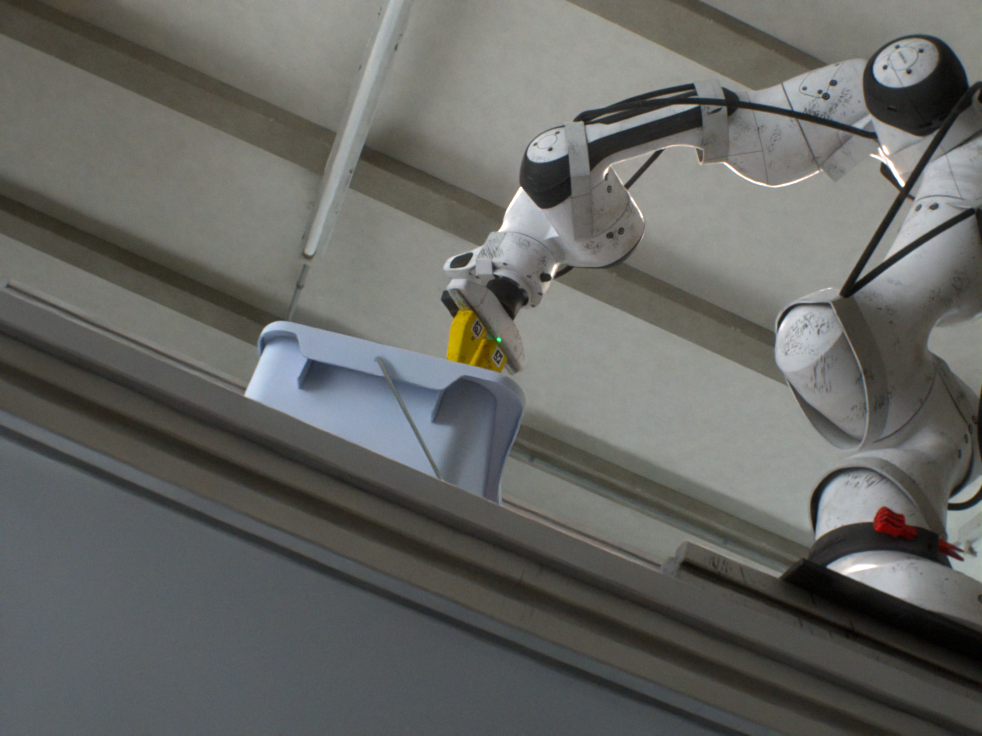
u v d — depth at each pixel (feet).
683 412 10.376
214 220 10.067
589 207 4.527
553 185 4.453
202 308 10.685
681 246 9.036
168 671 3.359
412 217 9.494
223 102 8.878
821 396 3.585
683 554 2.613
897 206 3.464
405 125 8.840
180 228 10.242
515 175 8.933
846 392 3.536
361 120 8.510
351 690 3.140
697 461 10.805
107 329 7.290
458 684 2.961
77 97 9.418
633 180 4.999
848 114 4.296
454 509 2.433
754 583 2.628
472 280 4.864
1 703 3.949
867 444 3.626
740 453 10.583
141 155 9.718
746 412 10.182
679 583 2.513
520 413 3.958
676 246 9.048
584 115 4.551
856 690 2.542
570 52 8.041
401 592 2.372
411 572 2.355
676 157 8.455
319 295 10.429
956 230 3.726
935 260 3.693
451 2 7.980
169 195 9.980
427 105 8.657
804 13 7.403
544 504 11.848
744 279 9.118
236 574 2.831
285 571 2.427
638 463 11.029
